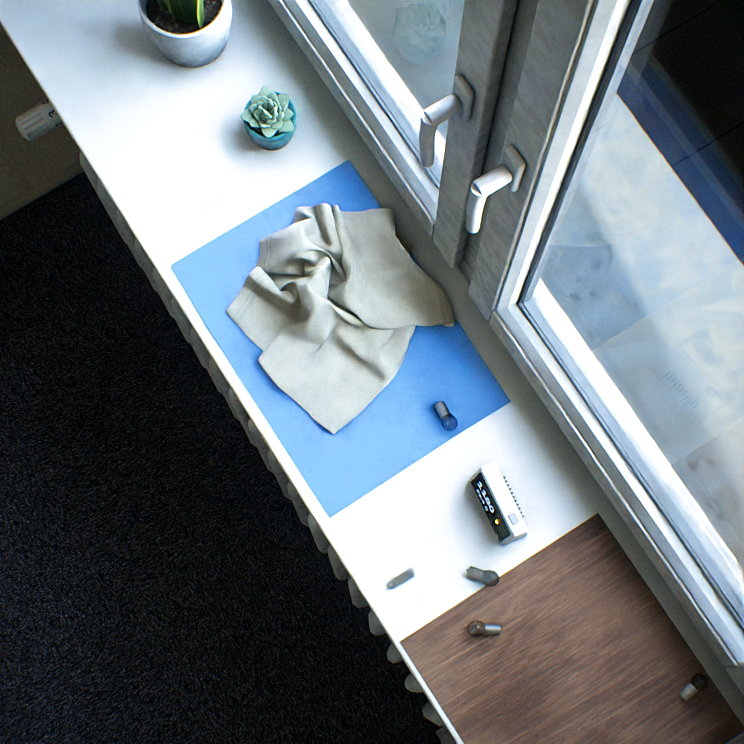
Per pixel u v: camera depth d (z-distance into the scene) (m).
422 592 1.923
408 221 2.044
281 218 2.043
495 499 1.875
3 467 2.802
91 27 2.114
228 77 2.095
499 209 1.581
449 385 1.987
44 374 2.845
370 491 1.954
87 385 2.839
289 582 2.750
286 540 2.768
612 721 1.883
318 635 2.727
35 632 2.729
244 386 1.989
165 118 2.080
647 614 1.915
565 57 1.146
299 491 1.956
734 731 1.880
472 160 1.571
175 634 2.727
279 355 1.986
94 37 2.110
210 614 2.736
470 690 1.893
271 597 2.743
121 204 2.050
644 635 1.909
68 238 2.910
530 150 1.363
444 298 2.003
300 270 2.014
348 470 1.960
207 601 2.742
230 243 2.035
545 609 1.917
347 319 1.976
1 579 2.752
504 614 1.915
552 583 1.925
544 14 1.134
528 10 1.223
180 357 2.852
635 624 1.912
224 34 2.028
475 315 2.012
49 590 2.747
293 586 2.748
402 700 2.699
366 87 1.960
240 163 2.064
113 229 2.914
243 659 2.717
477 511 1.948
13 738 2.684
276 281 2.018
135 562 2.759
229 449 2.809
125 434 2.816
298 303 1.987
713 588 1.803
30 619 2.734
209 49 2.030
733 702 1.890
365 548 1.937
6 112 2.545
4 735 2.685
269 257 2.010
